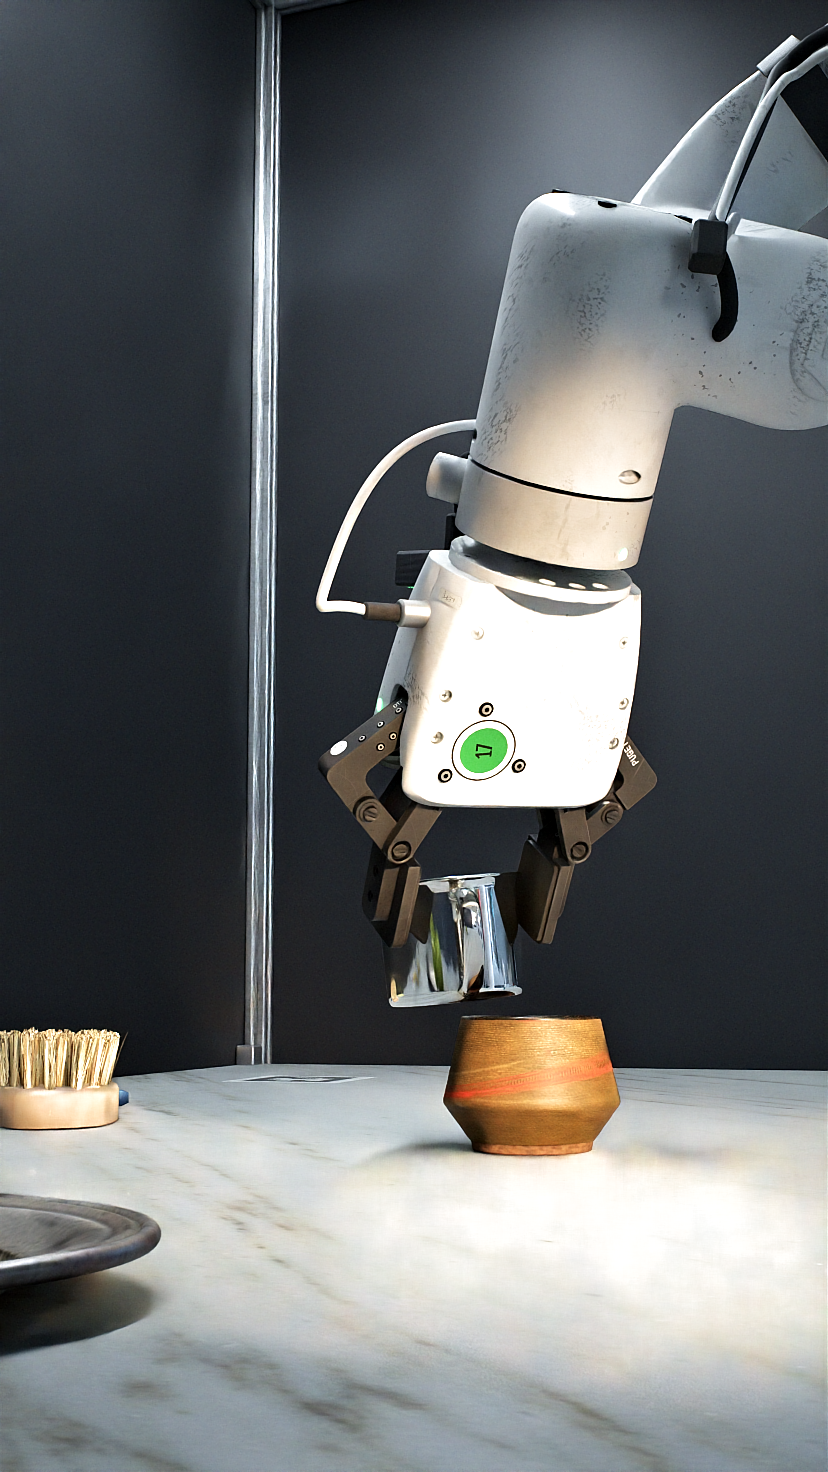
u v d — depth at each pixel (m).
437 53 1.654
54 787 1.263
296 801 1.592
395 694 0.688
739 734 1.462
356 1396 0.283
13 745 1.213
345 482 1.622
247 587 1.614
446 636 0.657
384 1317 0.351
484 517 0.650
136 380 1.421
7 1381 0.294
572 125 1.595
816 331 0.630
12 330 1.241
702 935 1.448
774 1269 0.409
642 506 0.652
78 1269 0.334
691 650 1.486
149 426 1.439
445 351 1.606
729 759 1.462
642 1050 1.452
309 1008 1.559
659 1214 0.510
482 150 1.623
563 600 0.649
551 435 0.627
